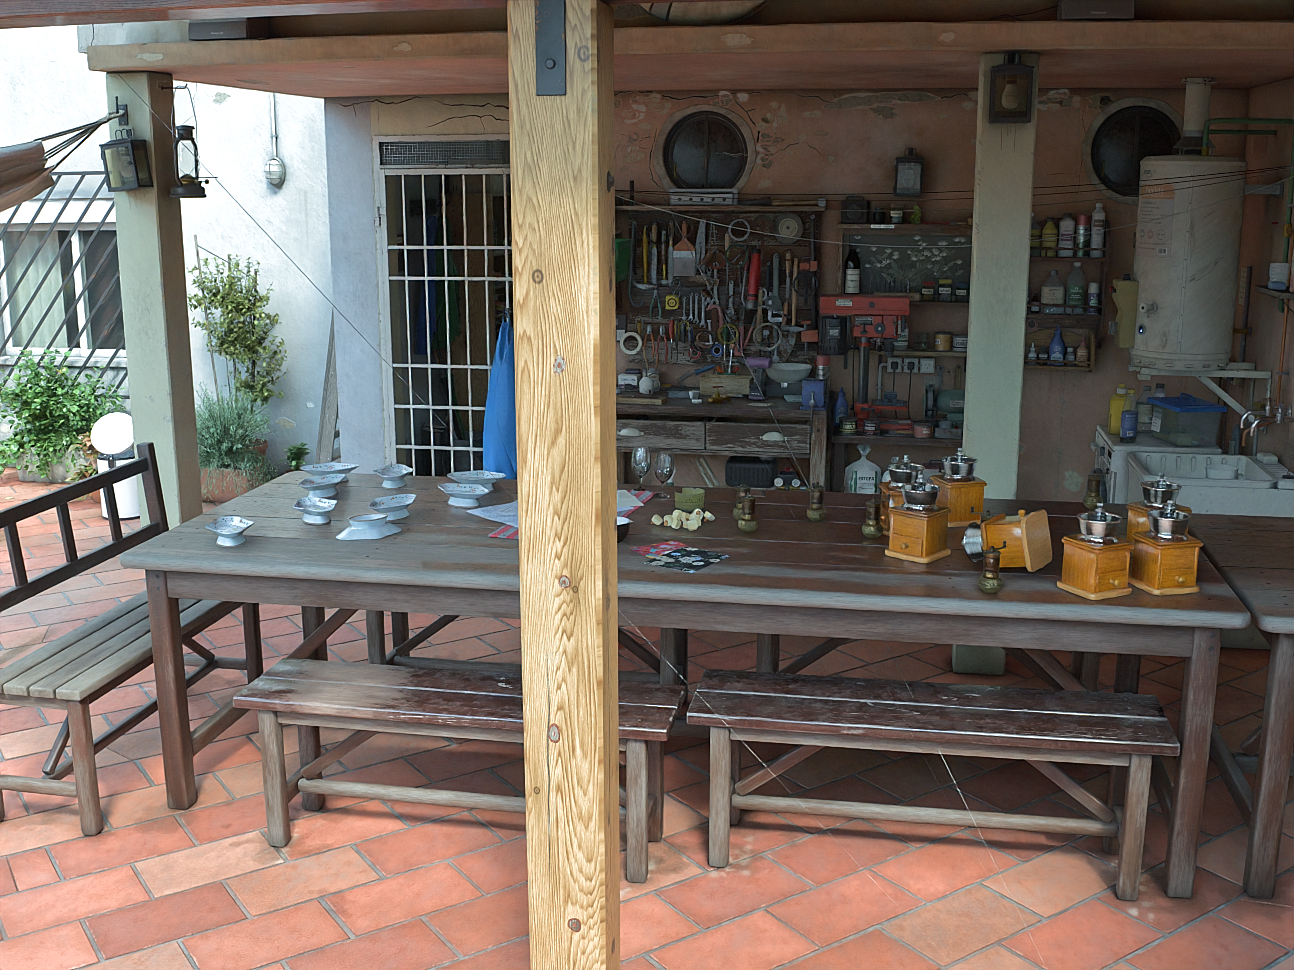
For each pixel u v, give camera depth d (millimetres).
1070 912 3360
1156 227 5572
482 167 6846
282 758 3671
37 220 8276
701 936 3270
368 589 3651
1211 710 3290
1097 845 3701
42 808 3922
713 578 3497
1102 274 6339
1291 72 5148
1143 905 3386
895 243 6547
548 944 2558
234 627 5543
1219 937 3232
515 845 3727
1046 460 6651
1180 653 3281
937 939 3249
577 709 2437
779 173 6586
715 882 3526
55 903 3400
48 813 3891
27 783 3763
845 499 4350
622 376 6777
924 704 3551
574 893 2522
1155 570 3342
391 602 3647
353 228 7051
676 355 6848
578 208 2236
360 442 7311
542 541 2378
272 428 8264
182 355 5432
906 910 3382
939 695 3603
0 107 8135
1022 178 4579
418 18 4970
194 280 7904
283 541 3860
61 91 8037
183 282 5414
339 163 6988
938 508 3676
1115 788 3603
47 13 2334
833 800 3666
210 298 7884
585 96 2193
